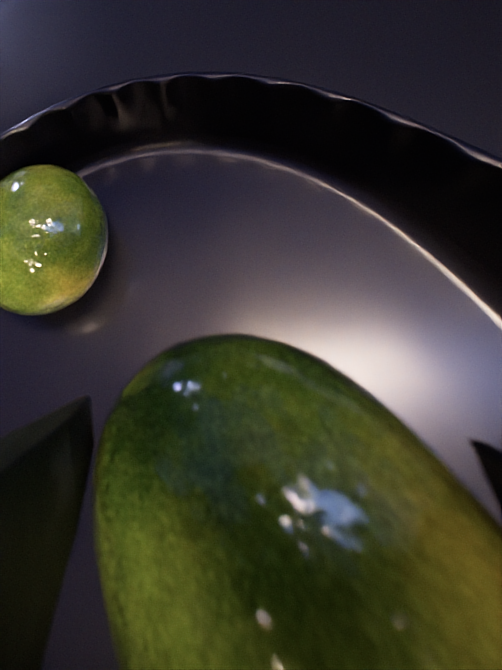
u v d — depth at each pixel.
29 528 0.077
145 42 0.285
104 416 0.196
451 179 0.170
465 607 0.068
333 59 0.243
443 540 0.070
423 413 0.171
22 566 0.075
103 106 0.225
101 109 0.226
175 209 0.226
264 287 0.200
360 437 0.075
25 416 0.205
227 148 0.231
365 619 0.066
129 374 0.200
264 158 0.224
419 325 0.180
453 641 0.066
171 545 0.074
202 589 0.071
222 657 0.069
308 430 0.075
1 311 0.229
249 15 0.270
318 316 0.189
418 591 0.067
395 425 0.081
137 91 0.218
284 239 0.206
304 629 0.067
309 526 0.069
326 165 0.210
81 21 0.309
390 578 0.067
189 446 0.078
